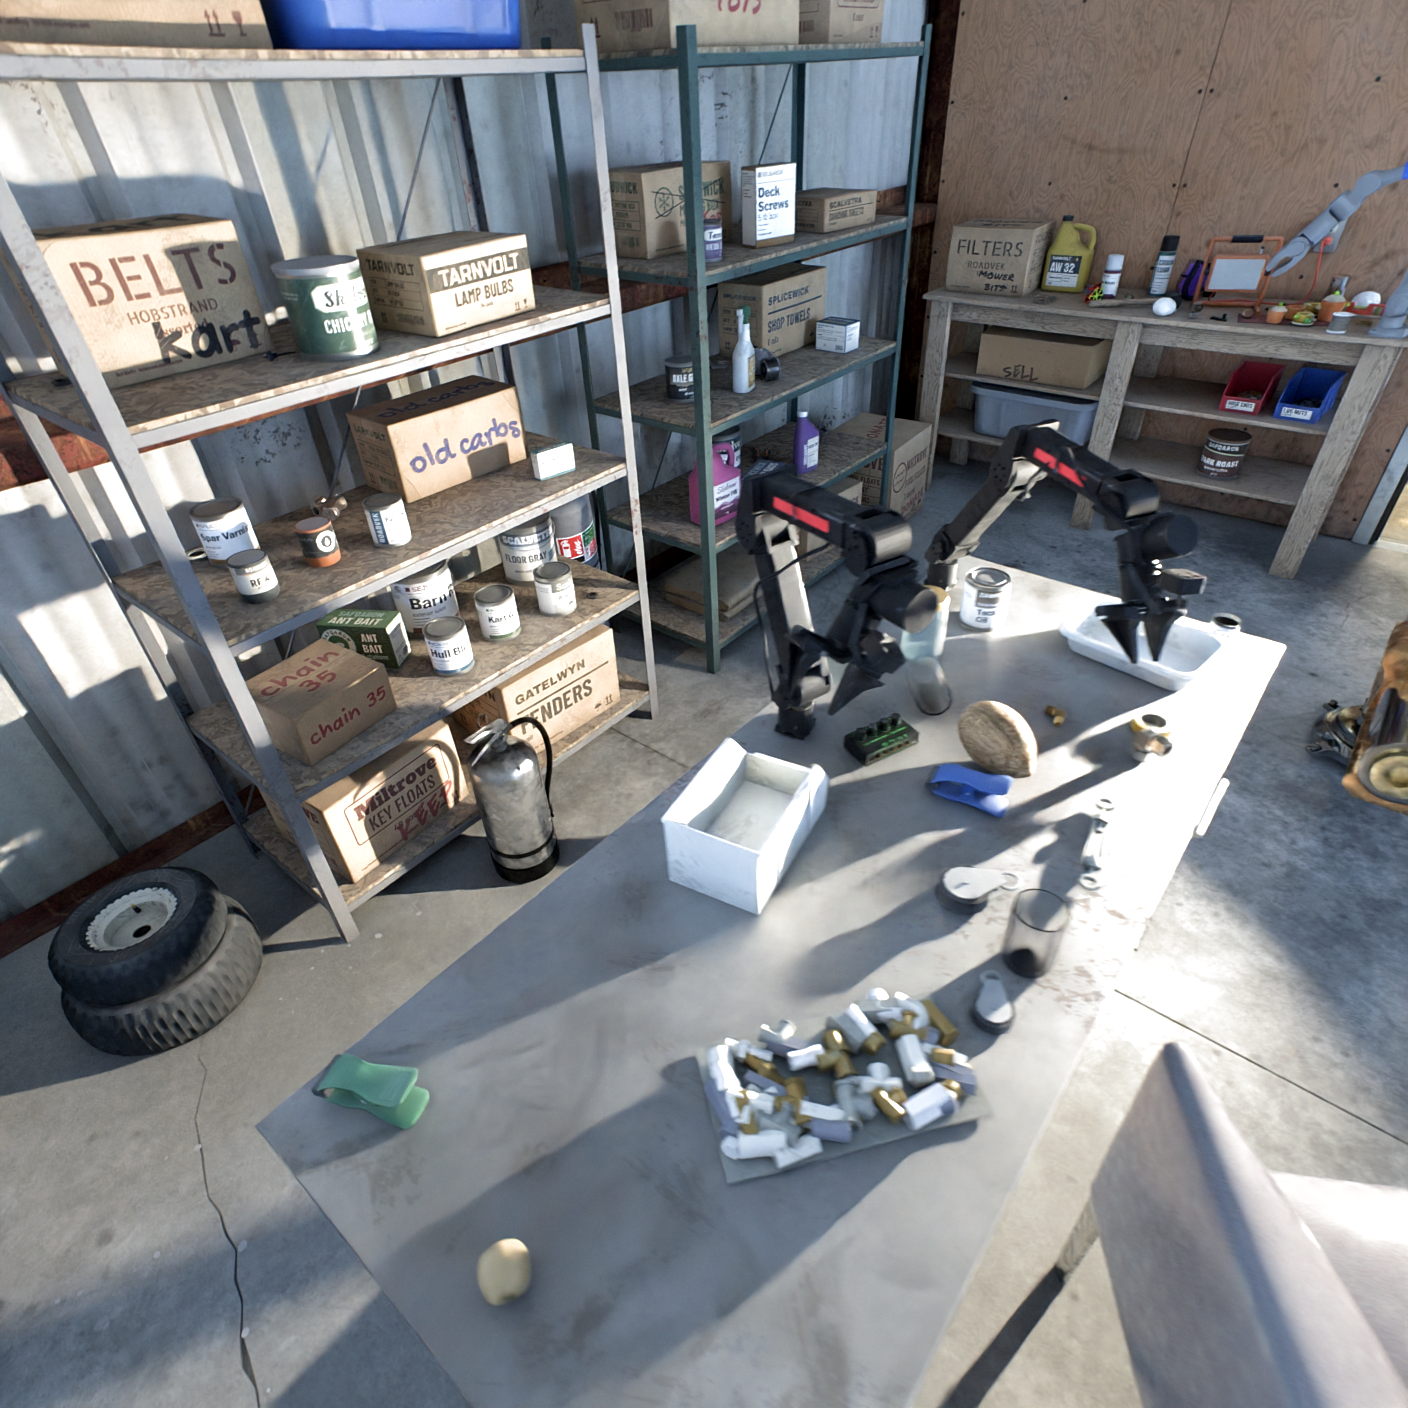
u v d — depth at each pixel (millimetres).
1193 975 1987
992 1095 923
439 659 2195
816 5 2425
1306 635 3111
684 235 2543
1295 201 3262
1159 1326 1072
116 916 1936
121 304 1542
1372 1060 1810
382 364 1687
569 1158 888
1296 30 3057
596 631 2576
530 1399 729
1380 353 2932
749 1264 802
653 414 2645
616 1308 778
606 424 3197
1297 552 3376
